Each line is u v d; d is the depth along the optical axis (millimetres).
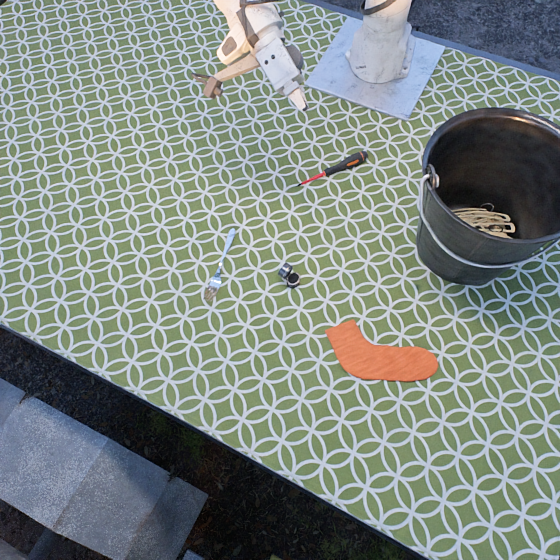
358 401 1002
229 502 1713
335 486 934
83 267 1150
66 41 1491
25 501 1140
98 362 1048
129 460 1212
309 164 1276
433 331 1067
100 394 1886
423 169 928
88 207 1225
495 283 1116
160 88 1402
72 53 1468
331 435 974
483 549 886
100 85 1410
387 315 1085
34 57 1462
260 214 1210
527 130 1001
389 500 922
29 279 1139
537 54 2661
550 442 964
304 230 1187
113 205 1227
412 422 983
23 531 1688
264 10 890
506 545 888
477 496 924
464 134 1023
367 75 1377
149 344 1064
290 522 1683
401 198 1224
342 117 1345
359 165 1272
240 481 1742
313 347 1054
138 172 1272
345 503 921
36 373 1928
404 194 1229
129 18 1534
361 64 1369
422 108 1353
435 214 952
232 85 1404
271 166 1275
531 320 1075
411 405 998
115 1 1570
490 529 900
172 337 1070
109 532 1169
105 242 1180
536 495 923
